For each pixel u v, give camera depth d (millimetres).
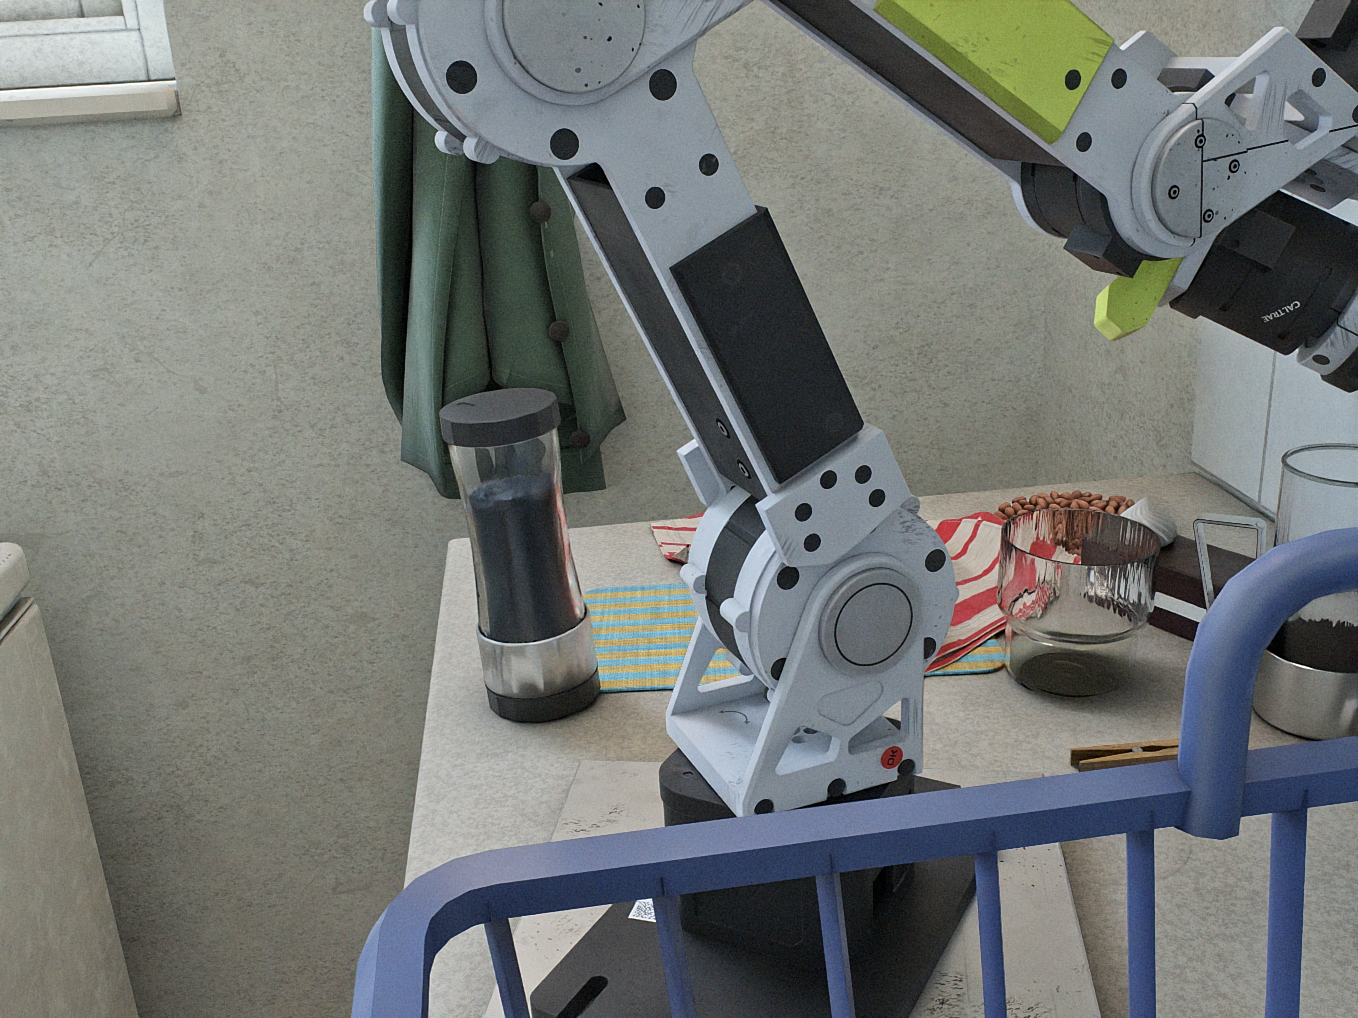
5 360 1292
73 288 1277
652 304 442
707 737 518
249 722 1454
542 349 1160
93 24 1291
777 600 461
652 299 439
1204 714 216
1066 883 557
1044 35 427
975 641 799
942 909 529
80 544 1364
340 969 1577
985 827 216
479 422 679
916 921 523
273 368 1325
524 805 663
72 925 1287
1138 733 696
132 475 1345
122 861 1495
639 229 400
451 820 654
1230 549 919
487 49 367
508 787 679
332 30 1225
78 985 1289
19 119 1203
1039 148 463
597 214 437
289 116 1246
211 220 1270
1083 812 218
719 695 542
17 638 1219
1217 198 468
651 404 1382
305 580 1405
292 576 1402
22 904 1179
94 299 1282
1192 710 218
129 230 1264
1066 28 430
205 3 1205
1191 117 457
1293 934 231
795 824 214
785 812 216
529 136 379
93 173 1243
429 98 387
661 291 423
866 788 495
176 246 1274
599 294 1336
